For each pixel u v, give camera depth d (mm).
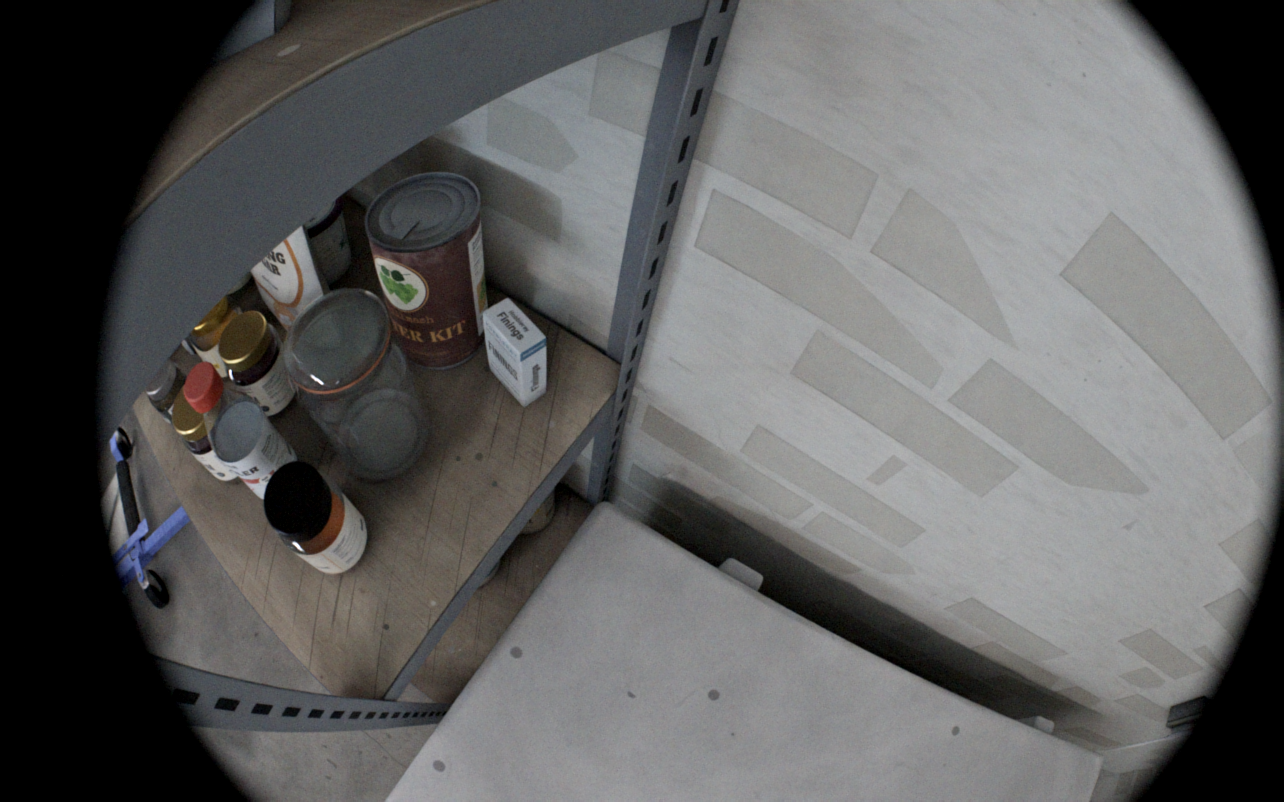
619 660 513
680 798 444
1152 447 306
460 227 407
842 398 460
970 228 294
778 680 532
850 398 455
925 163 280
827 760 490
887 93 259
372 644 376
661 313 501
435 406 505
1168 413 280
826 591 749
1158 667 466
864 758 496
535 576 846
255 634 1017
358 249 582
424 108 130
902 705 536
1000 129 237
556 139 404
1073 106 199
